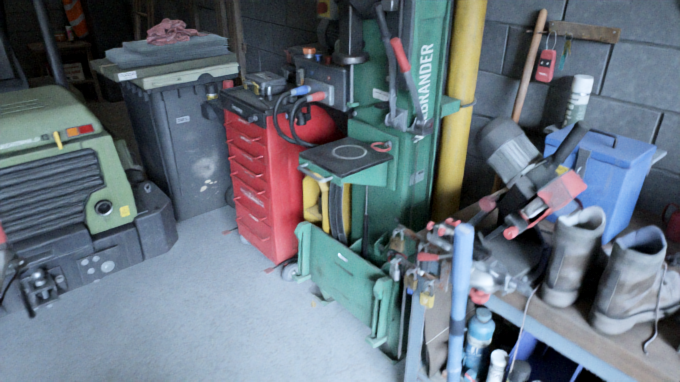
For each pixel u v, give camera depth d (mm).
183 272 2747
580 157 1449
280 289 2613
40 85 2849
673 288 1203
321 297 2522
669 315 1202
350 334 2316
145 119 2944
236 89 2510
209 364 2154
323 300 2487
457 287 1113
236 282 2666
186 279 2690
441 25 1670
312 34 2881
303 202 2544
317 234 2219
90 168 2236
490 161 1237
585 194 1481
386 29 1516
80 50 5236
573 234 1130
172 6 4360
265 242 2617
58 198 2216
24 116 2022
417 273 1599
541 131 1924
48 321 2397
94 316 2428
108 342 2272
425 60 1683
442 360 1848
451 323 1208
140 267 2789
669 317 1204
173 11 4377
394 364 2145
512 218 1297
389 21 1618
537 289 1300
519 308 1313
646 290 1102
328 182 2189
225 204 3347
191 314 2440
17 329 2349
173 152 2919
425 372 1842
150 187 2667
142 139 3170
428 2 1577
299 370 2124
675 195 1502
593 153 1420
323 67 1953
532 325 1311
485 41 1989
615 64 1631
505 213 1363
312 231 2247
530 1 1791
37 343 2267
